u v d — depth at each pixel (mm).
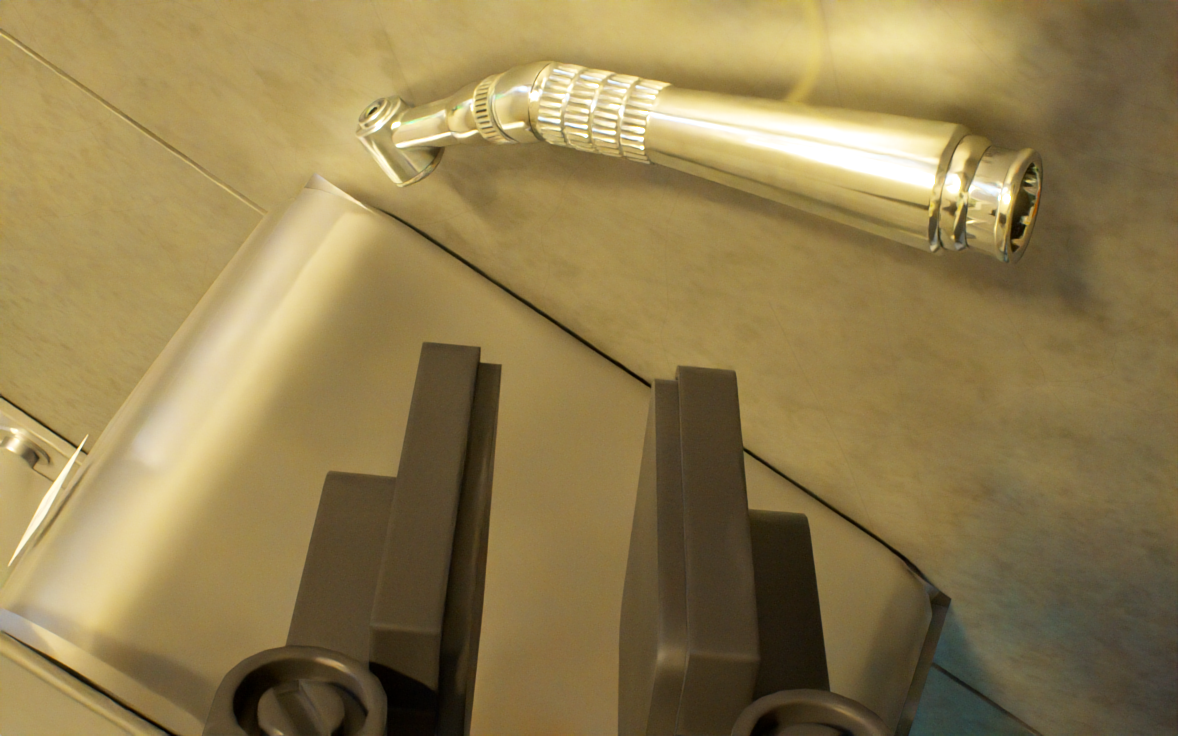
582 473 278
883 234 199
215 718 111
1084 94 186
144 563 242
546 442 276
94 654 234
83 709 225
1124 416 238
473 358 147
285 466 255
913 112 203
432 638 118
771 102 206
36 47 284
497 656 262
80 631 235
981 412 254
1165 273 206
